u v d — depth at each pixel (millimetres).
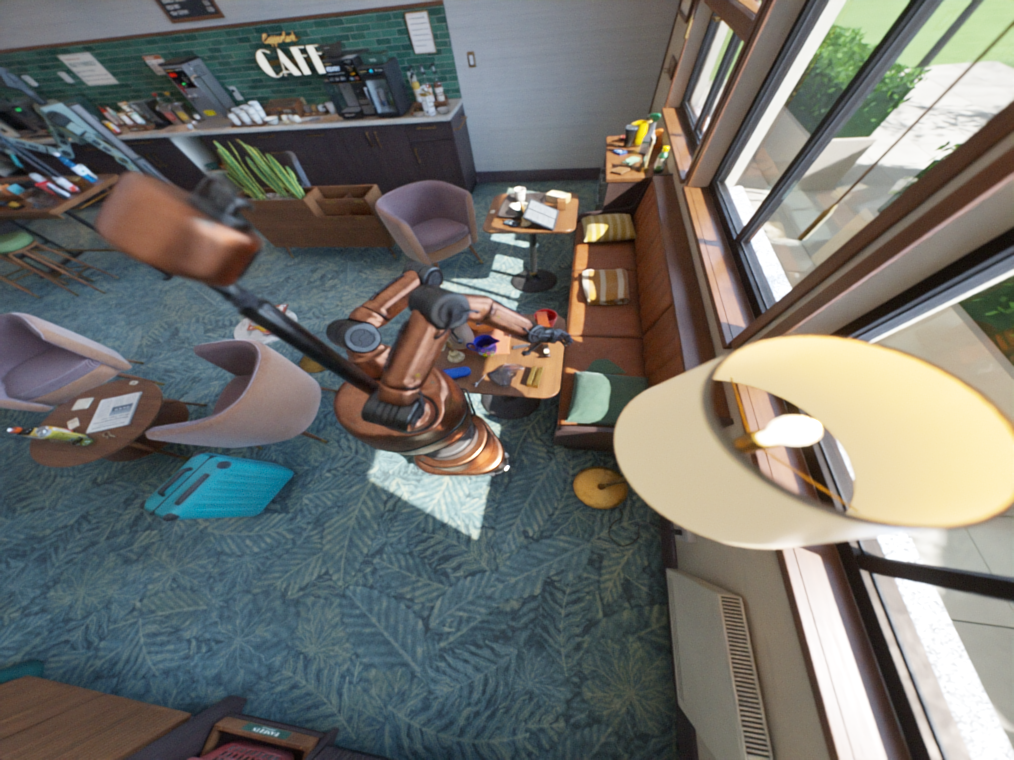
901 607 676
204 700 1383
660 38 2585
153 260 343
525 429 1988
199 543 1758
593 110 3098
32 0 2765
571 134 3317
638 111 3068
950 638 676
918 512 363
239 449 2073
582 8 2474
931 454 394
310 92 3197
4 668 1422
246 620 1536
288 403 1647
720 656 892
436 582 1561
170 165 3641
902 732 605
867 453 496
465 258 3057
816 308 783
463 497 1783
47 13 2837
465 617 1473
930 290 640
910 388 398
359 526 1740
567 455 1871
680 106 2445
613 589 1487
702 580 1125
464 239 2679
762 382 594
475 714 1290
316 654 1441
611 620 1424
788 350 451
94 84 3330
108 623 1577
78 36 2970
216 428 1404
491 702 1306
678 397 427
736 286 1317
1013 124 463
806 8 1117
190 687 1411
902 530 290
